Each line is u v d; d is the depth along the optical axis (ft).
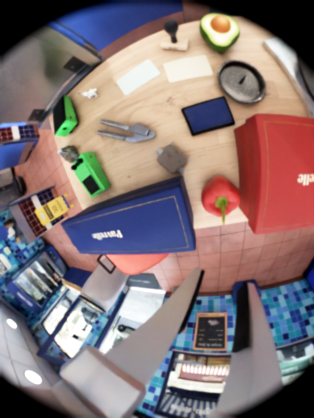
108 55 1.633
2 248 6.099
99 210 0.750
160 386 2.053
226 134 0.628
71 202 5.764
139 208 0.647
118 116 0.772
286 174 0.348
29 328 4.847
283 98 0.304
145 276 6.794
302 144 0.243
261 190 0.439
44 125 1.013
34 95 0.533
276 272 3.907
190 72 0.461
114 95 0.680
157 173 0.929
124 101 0.695
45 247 9.926
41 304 7.609
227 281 5.129
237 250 4.128
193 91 0.541
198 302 5.661
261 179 0.418
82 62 0.474
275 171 0.370
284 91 0.269
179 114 0.660
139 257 2.329
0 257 5.709
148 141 0.823
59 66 0.397
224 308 4.681
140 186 1.028
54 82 0.542
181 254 5.092
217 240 4.220
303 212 0.369
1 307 3.717
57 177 5.265
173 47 0.346
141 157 0.901
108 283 4.423
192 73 0.462
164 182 0.835
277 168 0.359
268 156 0.356
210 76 0.440
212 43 0.224
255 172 0.459
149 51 0.415
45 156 4.860
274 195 0.419
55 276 10.074
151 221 0.664
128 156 0.926
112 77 0.590
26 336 3.526
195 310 5.281
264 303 3.708
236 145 0.630
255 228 0.536
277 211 0.442
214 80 0.449
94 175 0.972
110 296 4.159
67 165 1.157
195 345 3.509
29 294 7.168
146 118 0.735
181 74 0.487
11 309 4.947
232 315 4.133
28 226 4.130
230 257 4.389
